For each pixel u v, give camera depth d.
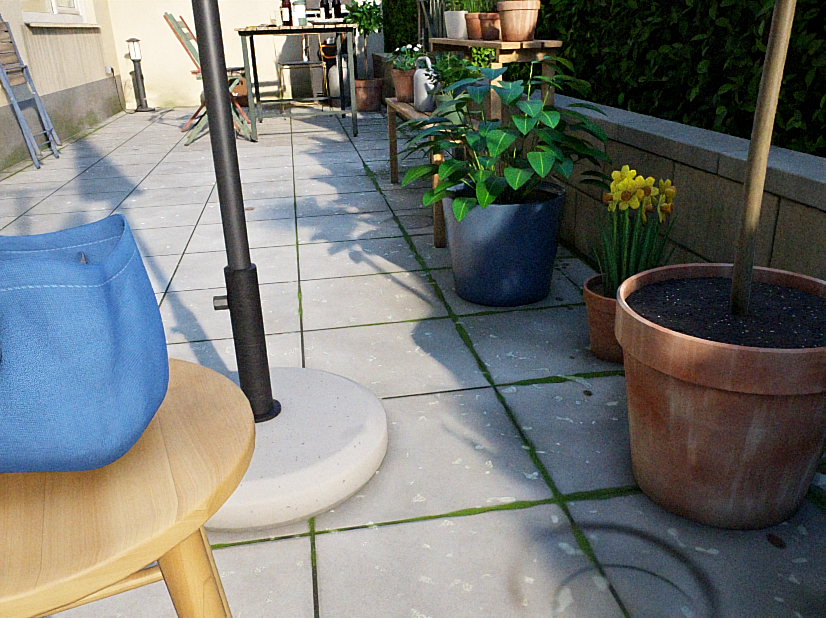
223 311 1.977
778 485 1.025
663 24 2.220
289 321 1.893
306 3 6.747
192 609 0.498
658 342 0.989
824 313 1.067
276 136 5.169
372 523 1.113
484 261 1.878
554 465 1.241
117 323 0.455
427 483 1.205
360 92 6.392
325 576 1.009
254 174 3.837
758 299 1.126
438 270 2.241
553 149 1.727
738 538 1.053
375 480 1.218
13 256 0.521
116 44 7.219
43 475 0.480
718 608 0.930
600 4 2.507
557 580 0.987
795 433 0.977
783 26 0.913
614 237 1.546
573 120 2.287
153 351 0.489
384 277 2.197
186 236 2.718
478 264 1.891
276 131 5.421
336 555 1.049
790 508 1.068
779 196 1.358
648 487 1.139
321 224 2.814
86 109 6.012
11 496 0.459
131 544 0.416
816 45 1.500
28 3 6.961
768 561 1.007
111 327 0.443
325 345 1.742
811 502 1.124
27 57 4.767
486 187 1.737
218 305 1.183
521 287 1.905
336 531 1.098
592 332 1.619
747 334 1.005
